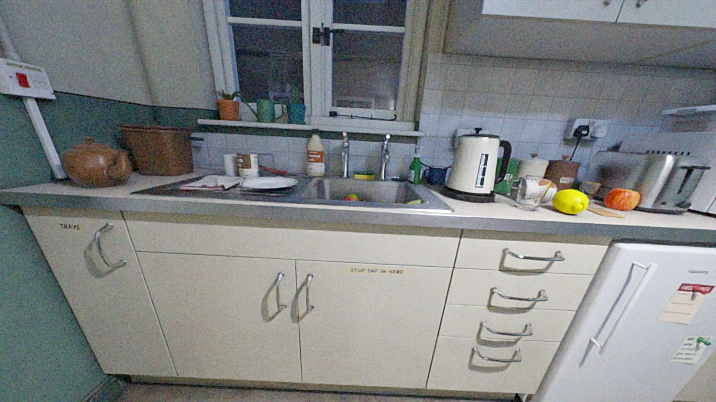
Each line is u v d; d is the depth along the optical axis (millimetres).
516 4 602
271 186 753
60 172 675
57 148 677
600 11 605
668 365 742
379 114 1070
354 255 644
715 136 686
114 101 824
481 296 689
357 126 1043
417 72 992
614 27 638
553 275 660
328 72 1012
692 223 617
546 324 725
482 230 612
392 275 666
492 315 715
